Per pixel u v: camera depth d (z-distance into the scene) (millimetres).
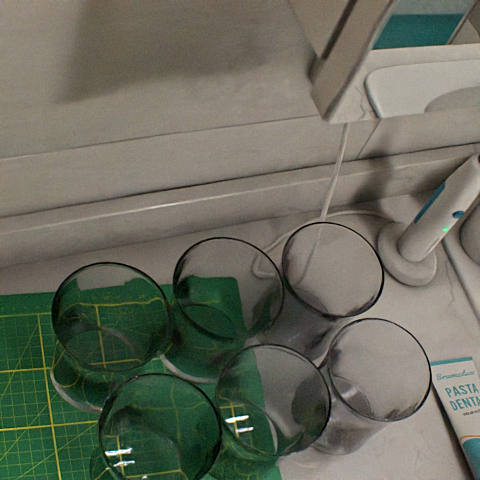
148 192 737
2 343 690
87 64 559
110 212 714
